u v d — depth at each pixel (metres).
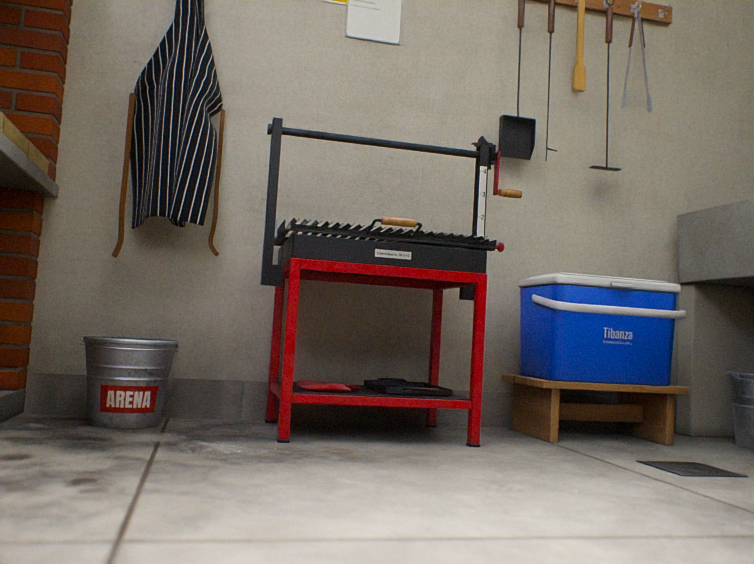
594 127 2.820
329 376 2.511
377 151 2.605
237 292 2.455
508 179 2.719
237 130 2.490
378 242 2.079
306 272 2.437
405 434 2.290
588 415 2.477
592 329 2.344
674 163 2.896
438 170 2.655
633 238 2.829
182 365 2.397
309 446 1.942
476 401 2.116
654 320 2.399
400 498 1.387
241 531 1.100
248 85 2.509
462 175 2.676
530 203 2.735
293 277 2.012
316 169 2.547
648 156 2.869
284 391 1.986
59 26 2.258
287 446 1.920
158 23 2.450
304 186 2.533
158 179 2.264
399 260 2.090
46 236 2.323
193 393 2.394
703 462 2.076
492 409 2.639
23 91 2.224
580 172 2.793
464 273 2.135
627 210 2.831
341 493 1.400
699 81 2.949
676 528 1.281
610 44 2.861
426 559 1.016
